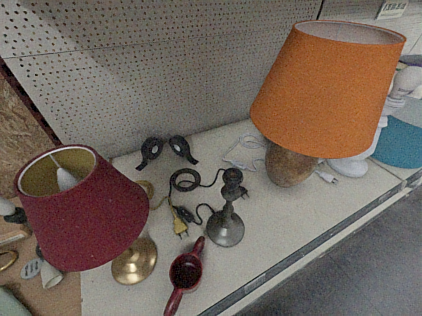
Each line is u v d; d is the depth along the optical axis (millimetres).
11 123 588
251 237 524
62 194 207
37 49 448
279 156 546
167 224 544
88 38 478
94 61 513
